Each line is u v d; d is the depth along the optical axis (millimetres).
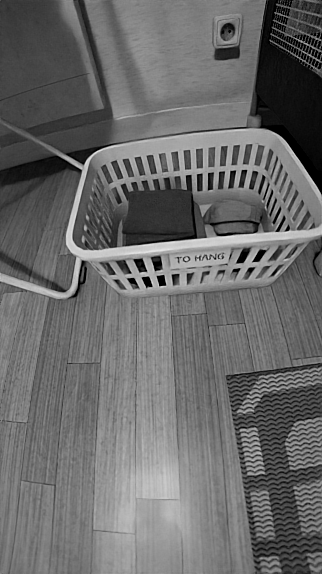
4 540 307
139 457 352
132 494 325
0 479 355
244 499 299
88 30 529
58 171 800
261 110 715
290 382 366
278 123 750
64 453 368
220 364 405
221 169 511
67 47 504
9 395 432
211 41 556
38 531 310
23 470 360
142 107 730
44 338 482
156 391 400
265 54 510
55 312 510
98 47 568
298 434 326
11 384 442
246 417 353
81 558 286
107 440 371
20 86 576
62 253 593
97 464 354
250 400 365
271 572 247
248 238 302
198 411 373
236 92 679
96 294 516
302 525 266
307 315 420
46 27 463
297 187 371
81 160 811
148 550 283
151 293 472
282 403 353
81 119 757
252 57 585
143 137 815
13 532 312
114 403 400
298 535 261
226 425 356
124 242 538
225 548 271
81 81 582
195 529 289
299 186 365
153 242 470
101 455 360
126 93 688
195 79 650
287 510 279
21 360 465
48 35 477
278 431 334
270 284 456
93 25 520
